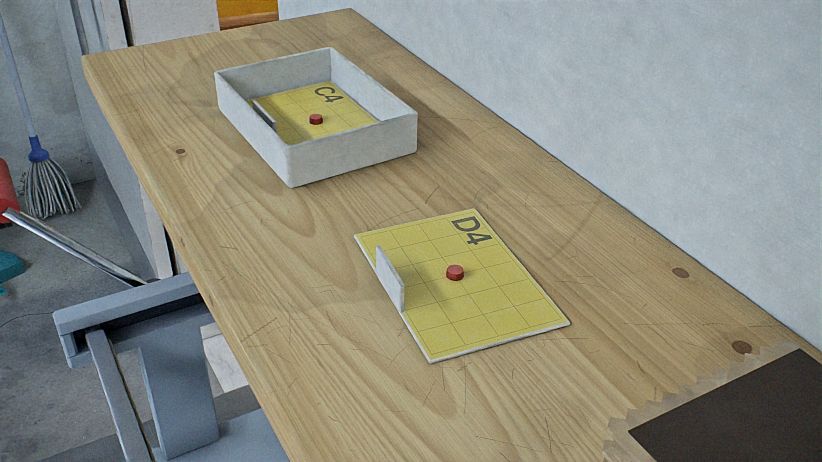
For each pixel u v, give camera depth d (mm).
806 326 408
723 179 430
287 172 507
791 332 410
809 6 359
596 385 379
